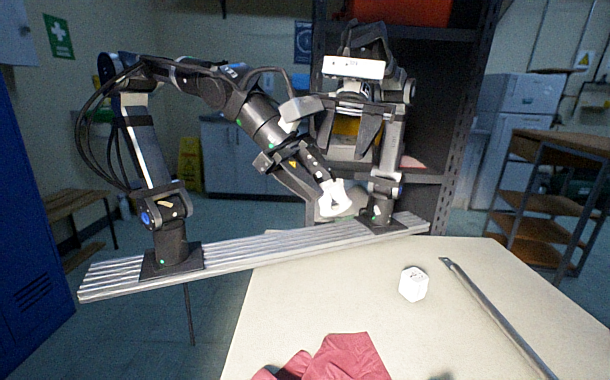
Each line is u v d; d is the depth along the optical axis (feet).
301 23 9.565
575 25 9.755
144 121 1.829
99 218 7.285
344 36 1.539
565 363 1.550
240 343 1.562
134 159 1.828
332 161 3.402
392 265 2.368
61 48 5.949
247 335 1.616
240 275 5.877
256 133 1.297
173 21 9.471
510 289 2.145
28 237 3.835
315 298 1.937
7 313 3.600
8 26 4.443
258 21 9.521
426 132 3.729
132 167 8.595
